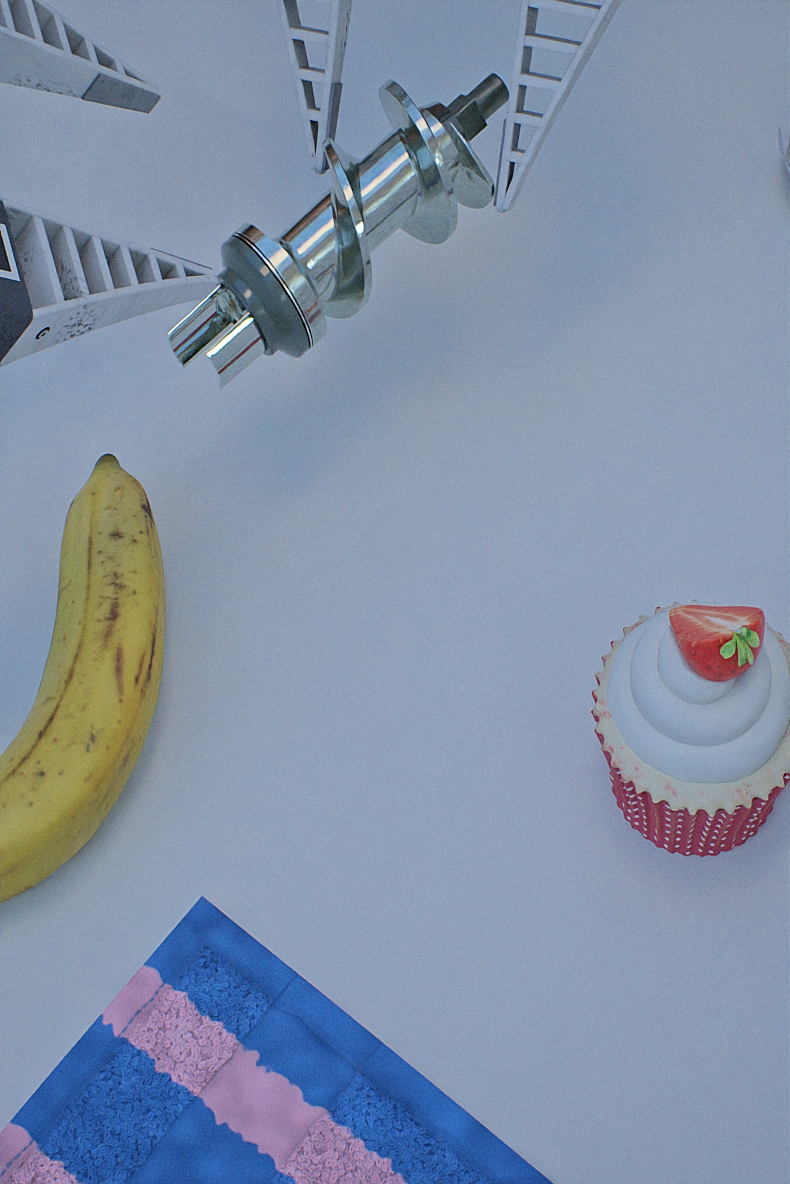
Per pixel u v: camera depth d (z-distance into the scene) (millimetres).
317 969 949
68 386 1062
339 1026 934
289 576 1022
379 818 976
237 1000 939
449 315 1077
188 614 1015
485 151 1115
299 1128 918
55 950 953
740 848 970
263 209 1102
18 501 1038
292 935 955
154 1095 923
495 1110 925
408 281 1085
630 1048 935
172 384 1062
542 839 972
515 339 1071
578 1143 919
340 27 998
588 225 1097
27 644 1009
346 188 972
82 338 1073
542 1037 937
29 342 869
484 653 1007
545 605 1016
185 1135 917
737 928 955
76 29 947
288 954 952
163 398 1059
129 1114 920
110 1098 923
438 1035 937
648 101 1127
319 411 1056
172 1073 927
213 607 1016
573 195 1104
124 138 1119
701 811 936
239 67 1136
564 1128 922
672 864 967
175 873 966
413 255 1091
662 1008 942
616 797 977
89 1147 915
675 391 1060
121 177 1109
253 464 1045
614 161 1112
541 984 946
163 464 1045
